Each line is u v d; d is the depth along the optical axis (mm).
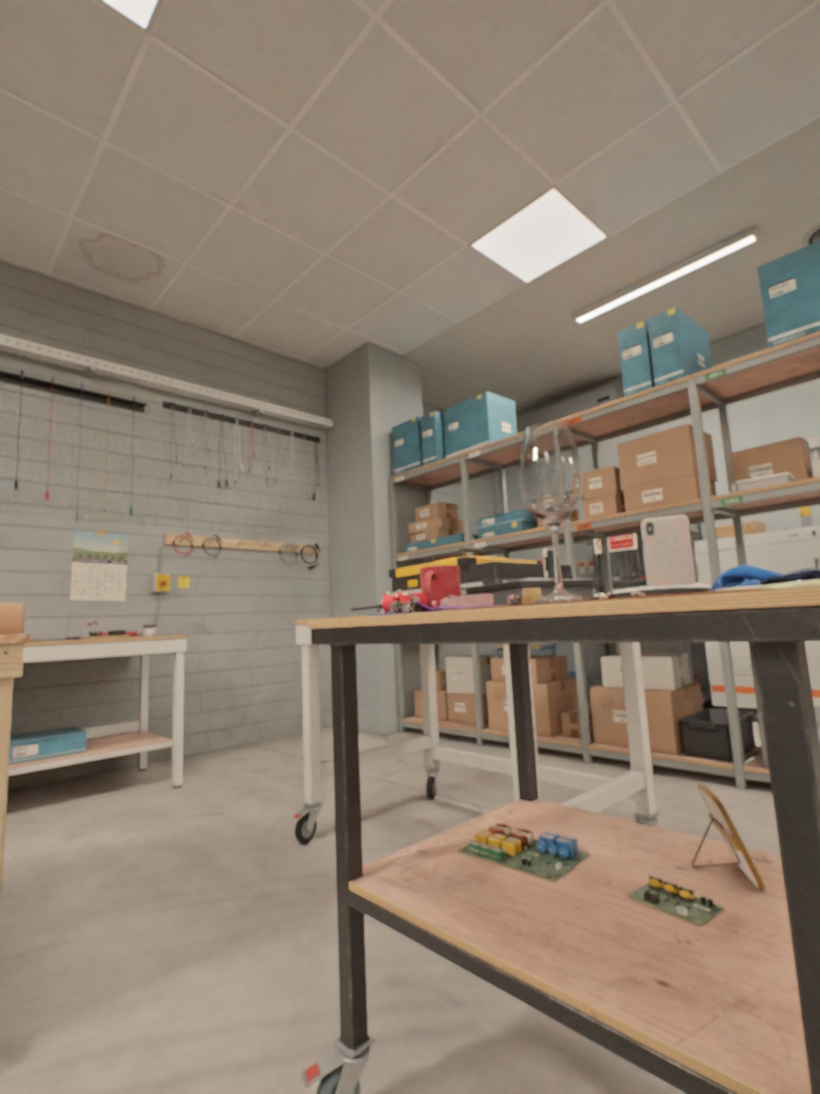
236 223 3024
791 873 479
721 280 3743
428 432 4018
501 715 3420
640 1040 566
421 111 2411
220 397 3949
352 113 2406
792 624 470
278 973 1269
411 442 4147
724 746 2505
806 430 4075
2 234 3025
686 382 2691
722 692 3921
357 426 4379
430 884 903
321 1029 1086
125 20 1999
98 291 3562
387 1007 1140
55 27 2015
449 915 805
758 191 2958
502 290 3752
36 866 1933
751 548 3844
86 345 3488
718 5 2041
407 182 2791
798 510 4081
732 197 2993
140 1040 1079
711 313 4153
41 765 2547
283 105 2356
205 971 1289
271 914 1534
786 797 485
